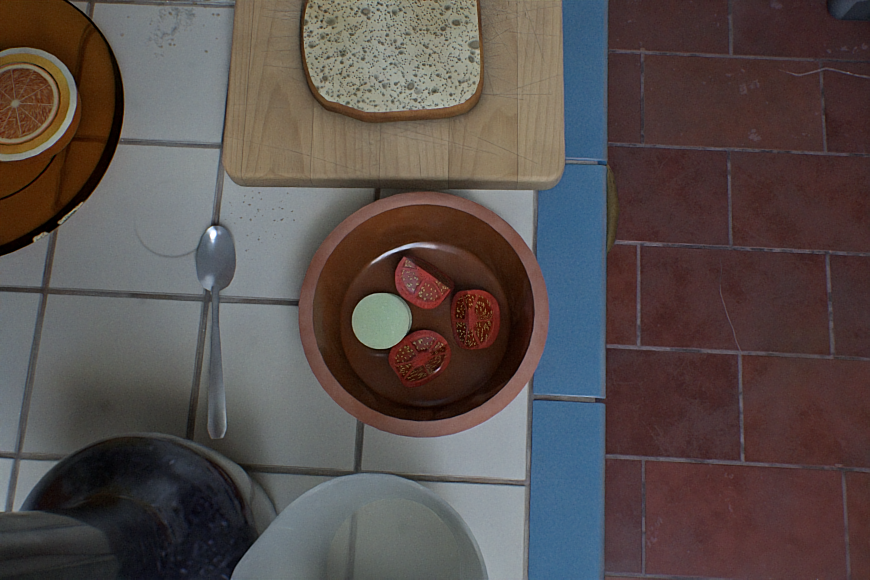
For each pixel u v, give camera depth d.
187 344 0.529
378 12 0.544
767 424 1.382
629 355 1.411
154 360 0.527
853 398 1.390
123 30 0.580
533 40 0.552
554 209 0.546
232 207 0.550
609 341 1.416
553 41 0.551
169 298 0.538
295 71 0.549
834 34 1.540
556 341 0.526
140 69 0.573
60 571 0.281
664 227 1.461
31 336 0.532
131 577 0.340
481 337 0.508
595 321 0.529
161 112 0.566
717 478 1.363
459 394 0.513
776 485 1.359
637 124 1.505
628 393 1.396
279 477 0.510
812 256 1.445
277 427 0.517
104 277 0.540
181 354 0.528
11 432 0.518
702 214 1.465
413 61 0.536
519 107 0.541
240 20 0.558
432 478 0.511
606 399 1.395
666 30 1.546
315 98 0.540
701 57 1.533
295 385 0.523
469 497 0.506
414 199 0.503
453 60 0.536
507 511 0.504
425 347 0.505
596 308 0.531
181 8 0.583
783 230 1.457
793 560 1.333
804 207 1.466
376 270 0.532
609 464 1.370
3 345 0.530
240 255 0.542
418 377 0.507
